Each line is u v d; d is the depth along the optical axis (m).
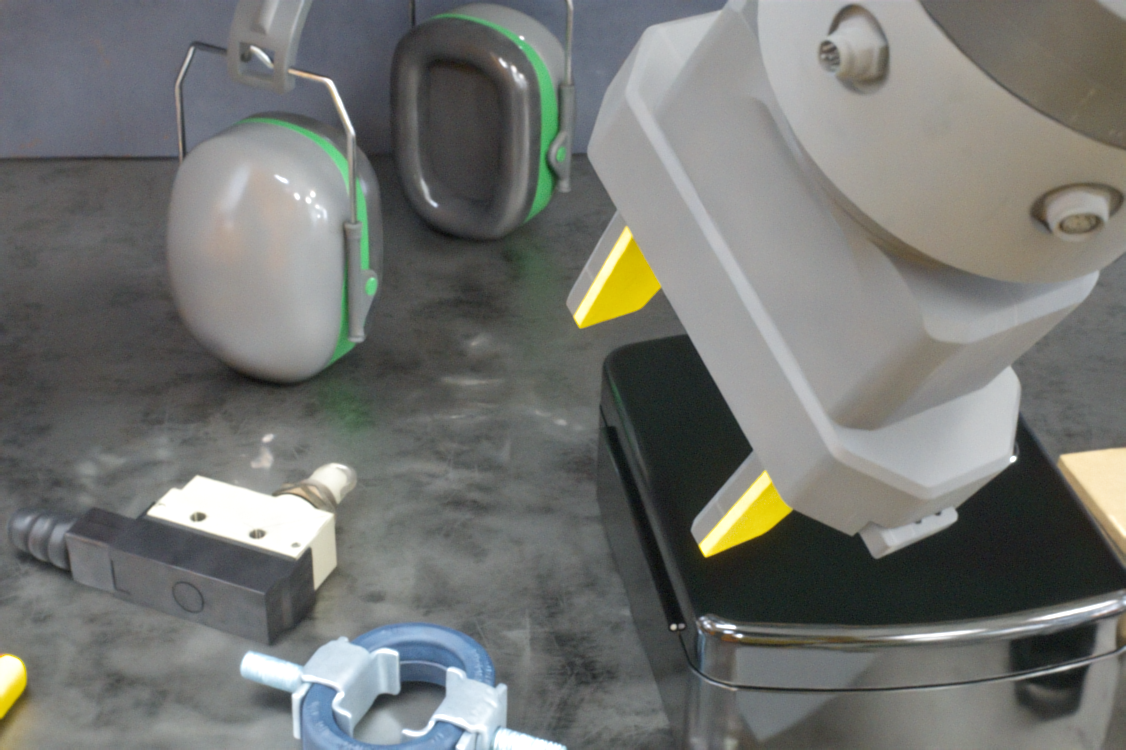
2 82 1.034
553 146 0.960
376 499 0.797
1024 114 0.325
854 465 0.401
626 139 0.429
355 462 0.819
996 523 0.673
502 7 0.964
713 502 0.467
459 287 0.951
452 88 0.969
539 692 0.698
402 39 0.957
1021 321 0.384
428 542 0.773
